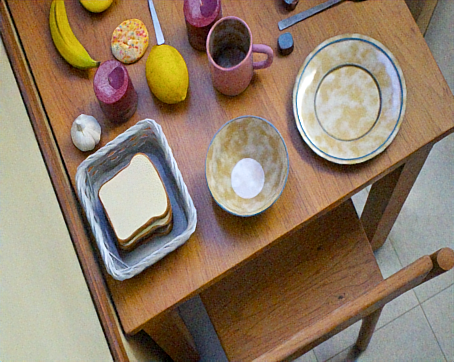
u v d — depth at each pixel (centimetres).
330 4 124.1
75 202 129.4
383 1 122.6
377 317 152.5
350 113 120.3
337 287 144.2
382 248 187.6
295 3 125.2
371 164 118.5
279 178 118.5
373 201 159.2
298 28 125.4
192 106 127.6
